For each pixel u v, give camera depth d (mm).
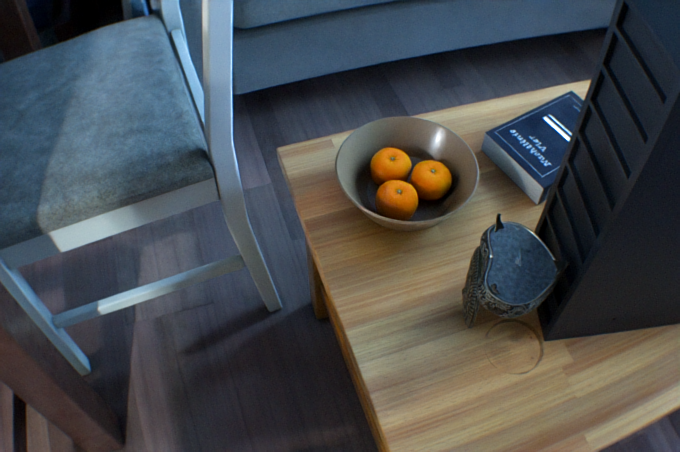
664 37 394
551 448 606
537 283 605
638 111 449
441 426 627
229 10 642
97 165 798
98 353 1128
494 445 612
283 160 859
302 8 1218
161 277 1236
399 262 755
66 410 829
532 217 795
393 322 705
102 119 857
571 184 604
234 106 1545
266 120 1511
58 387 770
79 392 853
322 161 857
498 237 638
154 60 940
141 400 1072
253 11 1186
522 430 620
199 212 1338
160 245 1285
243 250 994
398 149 806
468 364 671
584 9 1504
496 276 608
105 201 781
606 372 657
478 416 633
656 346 674
